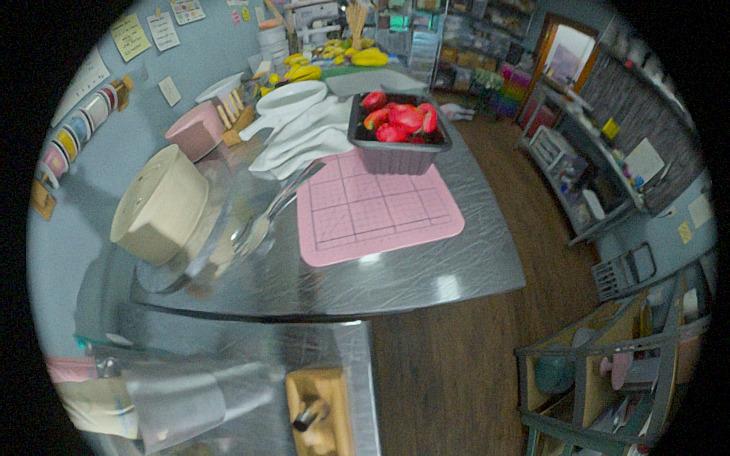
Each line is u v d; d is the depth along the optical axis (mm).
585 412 295
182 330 184
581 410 318
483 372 919
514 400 811
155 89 196
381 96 247
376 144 205
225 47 413
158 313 189
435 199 265
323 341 193
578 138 1104
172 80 245
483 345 989
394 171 263
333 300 212
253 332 193
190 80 327
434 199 265
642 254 565
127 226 129
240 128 330
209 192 268
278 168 283
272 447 133
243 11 348
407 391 900
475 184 283
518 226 1329
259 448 129
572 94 769
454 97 2279
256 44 643
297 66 433
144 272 203
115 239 120
